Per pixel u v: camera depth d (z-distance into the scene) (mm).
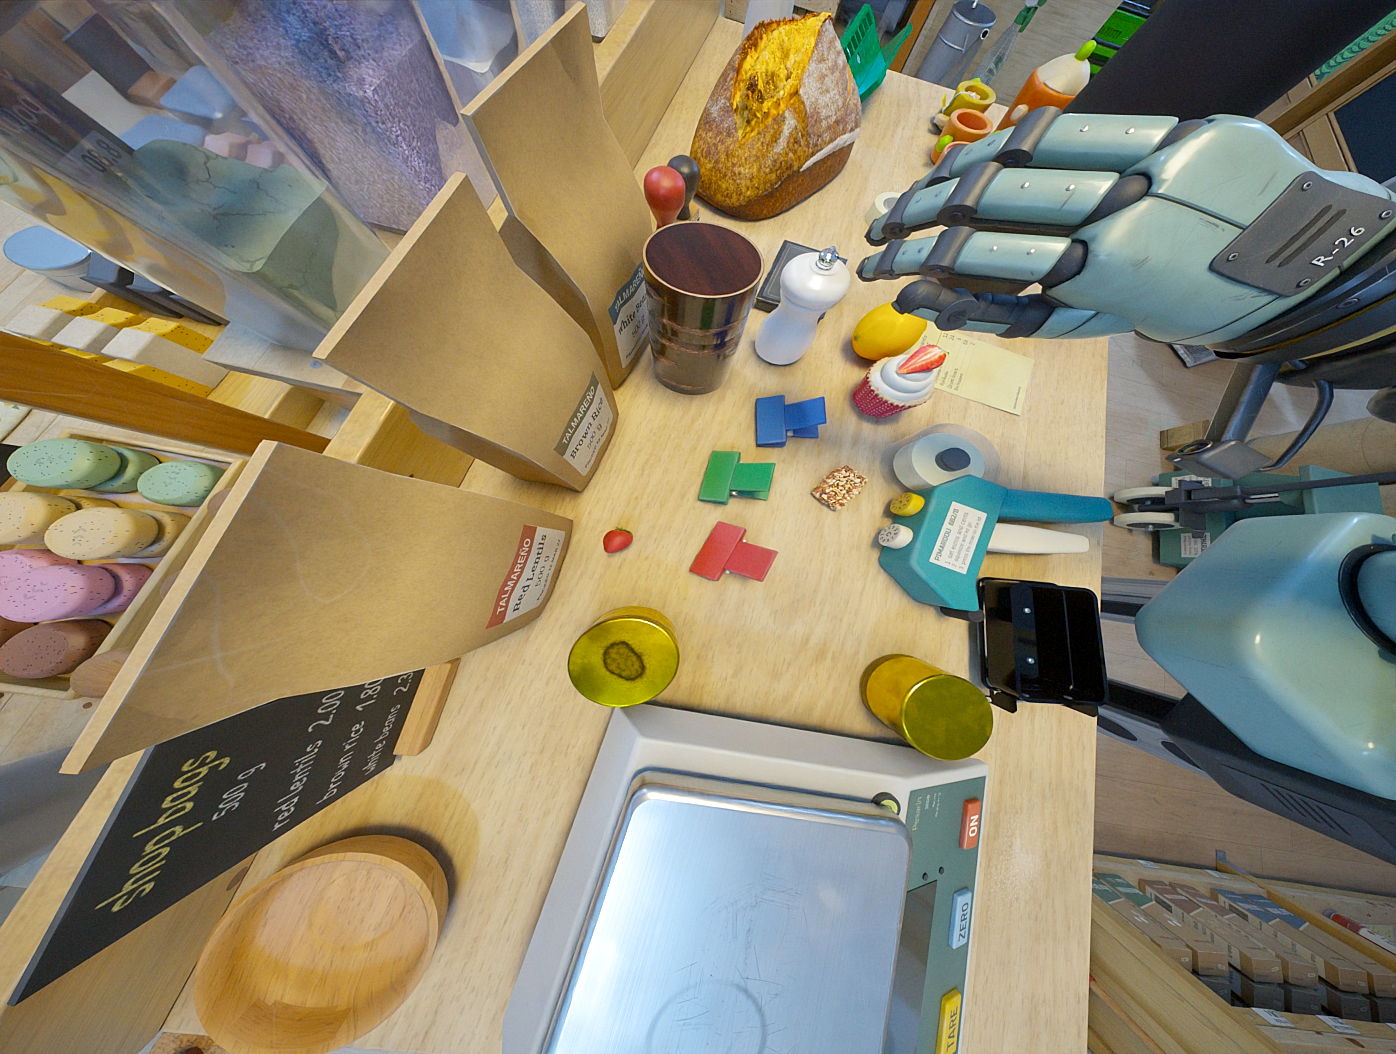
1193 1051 664
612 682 208
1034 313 145
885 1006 158
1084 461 348
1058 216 120
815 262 234
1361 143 1520
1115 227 113
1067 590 290
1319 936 907
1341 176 106
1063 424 355
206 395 347
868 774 199
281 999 185
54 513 280
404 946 199
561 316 169
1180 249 114
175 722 81
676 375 281
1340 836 347
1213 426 164
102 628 290
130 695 73
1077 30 988
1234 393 154
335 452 181
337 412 368
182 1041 287
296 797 166
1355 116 1548
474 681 242
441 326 123
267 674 99
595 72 155
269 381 359
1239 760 374
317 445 206
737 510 293
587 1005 146
